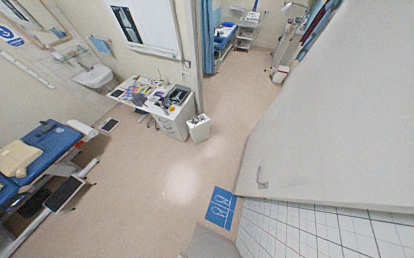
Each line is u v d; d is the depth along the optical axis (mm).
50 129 1392
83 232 1343
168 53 1196
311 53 722
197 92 1577
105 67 1803
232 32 3181
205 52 2397
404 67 250
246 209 1266
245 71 3205
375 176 235
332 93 433
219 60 3006
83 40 1614
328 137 382
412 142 203
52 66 1439
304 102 602
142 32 1113
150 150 1912
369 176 245
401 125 224
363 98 315
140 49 1298
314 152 418
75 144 1398
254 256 808
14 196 1063
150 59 1436
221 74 3120
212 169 1747
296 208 602
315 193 355
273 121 968
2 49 1115
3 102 1216
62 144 1297
